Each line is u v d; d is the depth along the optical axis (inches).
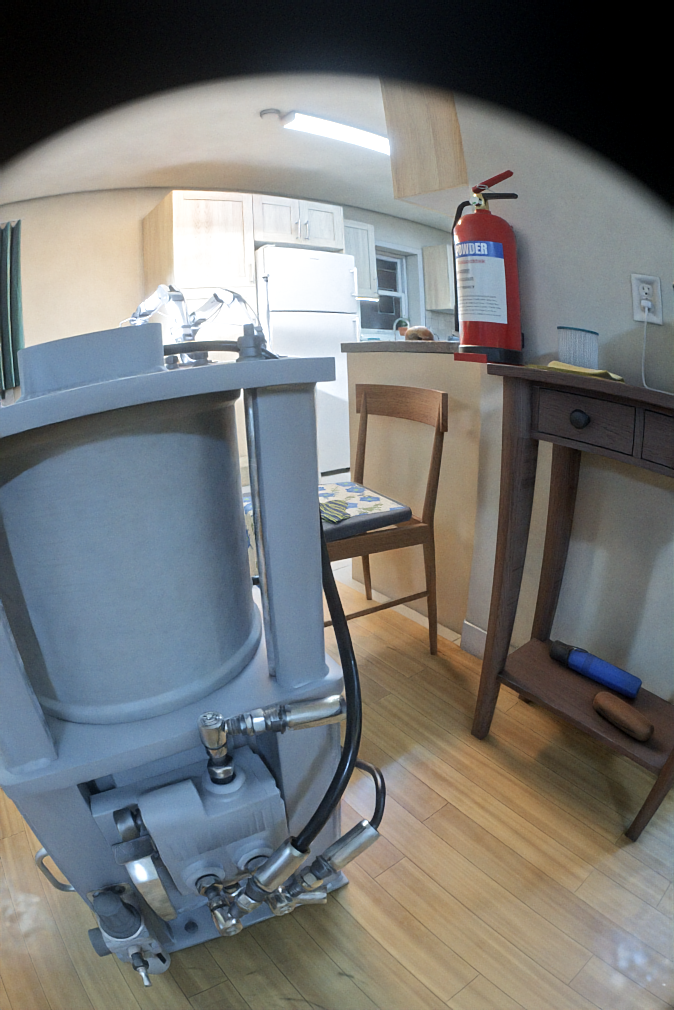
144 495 17.28
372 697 52.19
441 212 45.99
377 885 32.50
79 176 71.86
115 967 25.79
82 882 21.76
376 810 20.84
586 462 37.90
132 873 20.33
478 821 36.84
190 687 21.69
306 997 24.63
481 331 34.89
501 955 25.80
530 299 35.09
